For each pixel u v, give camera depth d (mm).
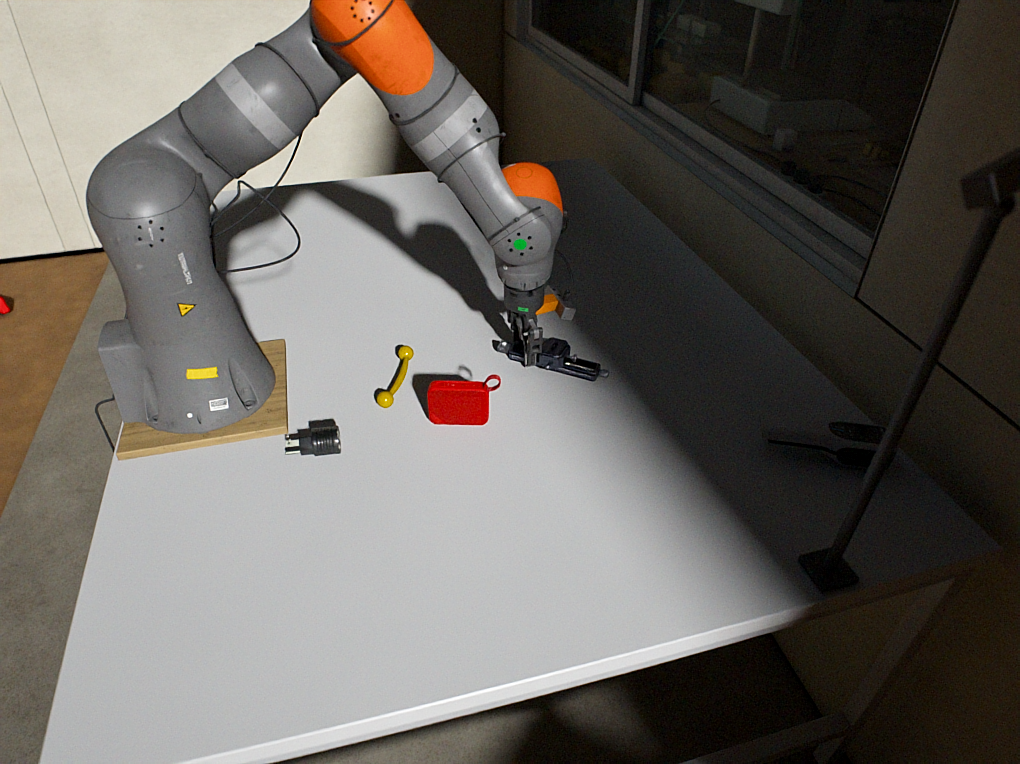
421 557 960
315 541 979
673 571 945
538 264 1164
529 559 959
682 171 1822
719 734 1516
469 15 3221
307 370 1307
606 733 1518
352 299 1520
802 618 944
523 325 1264
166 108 3117
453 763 1462
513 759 1470
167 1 2868
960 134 989
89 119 3056
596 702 1576
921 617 1095
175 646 841
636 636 864
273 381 1235
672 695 1590
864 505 848
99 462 2184
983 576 1061
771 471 1103
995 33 906
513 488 1068
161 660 825
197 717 770
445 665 829
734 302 1530
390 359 1339
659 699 1582
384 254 1695
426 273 1619
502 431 1174
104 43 2896
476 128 1026
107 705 777
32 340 2786
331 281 1584
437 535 991
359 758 1467
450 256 1690
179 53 2998
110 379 1108
